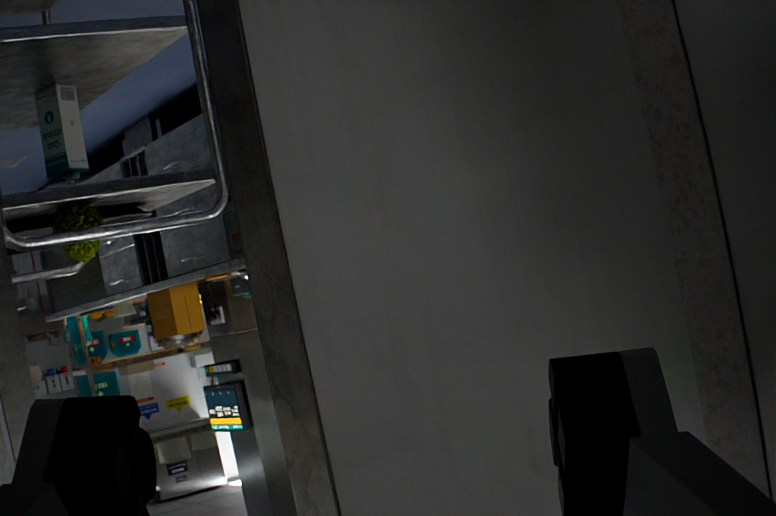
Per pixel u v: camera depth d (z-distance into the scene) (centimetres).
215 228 522.1
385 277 71.8
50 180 714.9
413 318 70.1
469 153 63.6
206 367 610.0
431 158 66.4
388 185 70.1
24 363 173.8
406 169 68.4
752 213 48.8
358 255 73.8
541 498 63.1
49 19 289.1
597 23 54.4
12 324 173.5
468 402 67.0
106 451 14.4
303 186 77.8
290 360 82.1
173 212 555.4
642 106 52.8
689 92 50.4
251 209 83.3
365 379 75.3
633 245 54.9
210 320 604.3
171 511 916.7
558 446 15.4
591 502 14.6
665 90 51.5
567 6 55.8
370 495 77.1
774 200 47.8
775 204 47.7
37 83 237.8
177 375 1019.6
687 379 53.3
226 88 83.7
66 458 14.3
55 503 14.1
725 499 12.6
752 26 47.1
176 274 563.0
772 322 48.8
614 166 55.1
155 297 587.4
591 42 55.0
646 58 52.1
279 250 81.0
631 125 53.8
